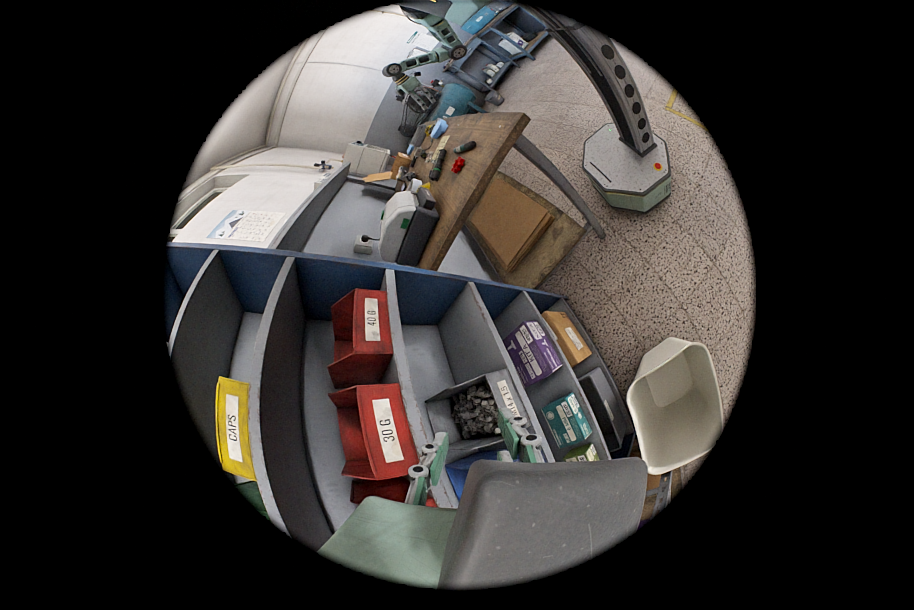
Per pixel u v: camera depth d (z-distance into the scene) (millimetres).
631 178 458
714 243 224
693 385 260
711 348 227
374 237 919
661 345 436
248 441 65
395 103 1621
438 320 682
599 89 237
